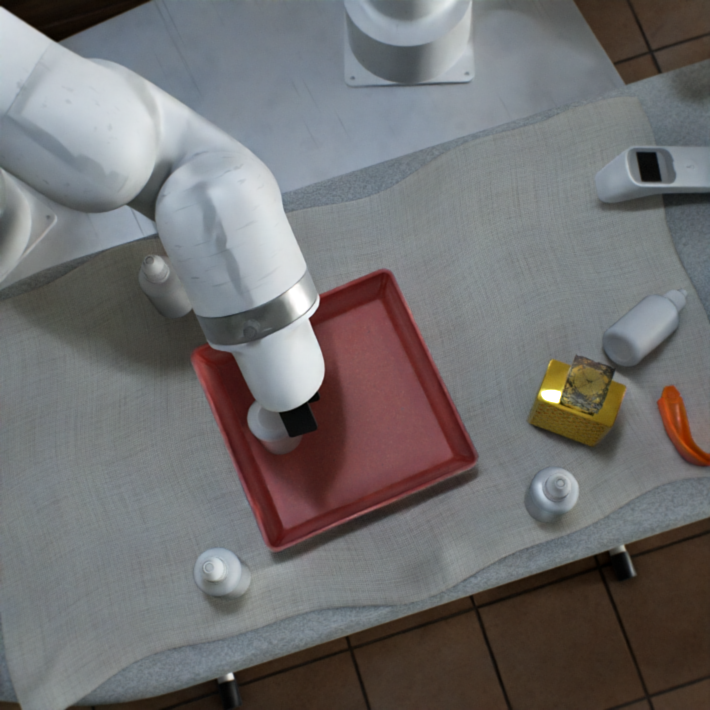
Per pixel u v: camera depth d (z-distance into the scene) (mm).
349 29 1124
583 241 979
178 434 955
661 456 926
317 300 735
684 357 947
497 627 1750
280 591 914
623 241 978
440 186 1002
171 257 698
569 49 1155
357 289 951
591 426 871
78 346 981
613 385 860
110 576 926
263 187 690
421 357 935
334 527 892
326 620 907
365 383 943
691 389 939
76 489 947
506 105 1142
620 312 961
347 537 923
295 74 1166
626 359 915
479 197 997
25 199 1138
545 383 863
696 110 1008
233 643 906
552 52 1155
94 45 1189
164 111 733
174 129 738
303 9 1186
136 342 979
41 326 988
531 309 966
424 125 1142
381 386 942
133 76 712
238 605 913
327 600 910
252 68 1171
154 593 920
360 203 1002
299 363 729
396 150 1136
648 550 1771
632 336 900
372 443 930
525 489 925
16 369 979
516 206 993
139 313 986
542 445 934
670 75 1020
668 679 1715
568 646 1736
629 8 2028
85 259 1005
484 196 997
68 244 1129
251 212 682
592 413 855
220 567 840
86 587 925
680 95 1013
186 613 914
